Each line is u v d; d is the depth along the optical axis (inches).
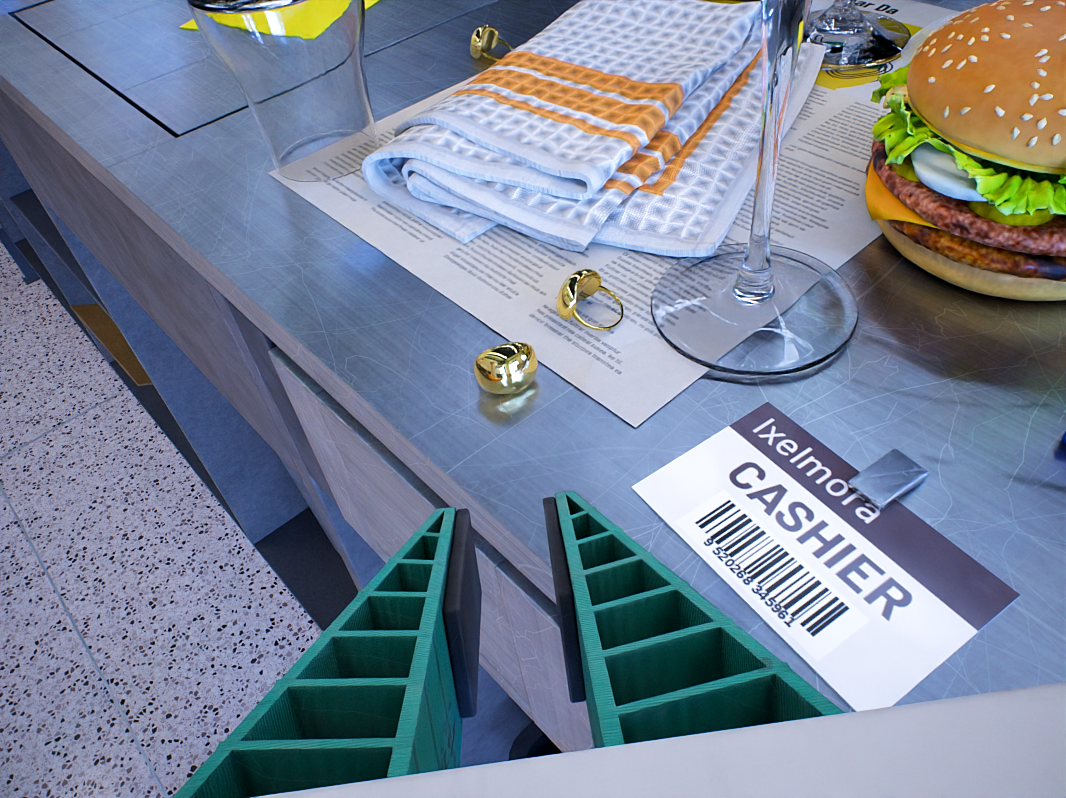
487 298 11.89
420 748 2.75
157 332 35.33
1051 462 8.97
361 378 10.98
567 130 13.35
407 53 18.41
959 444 9.26
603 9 16.44
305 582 43.50
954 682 7.39
